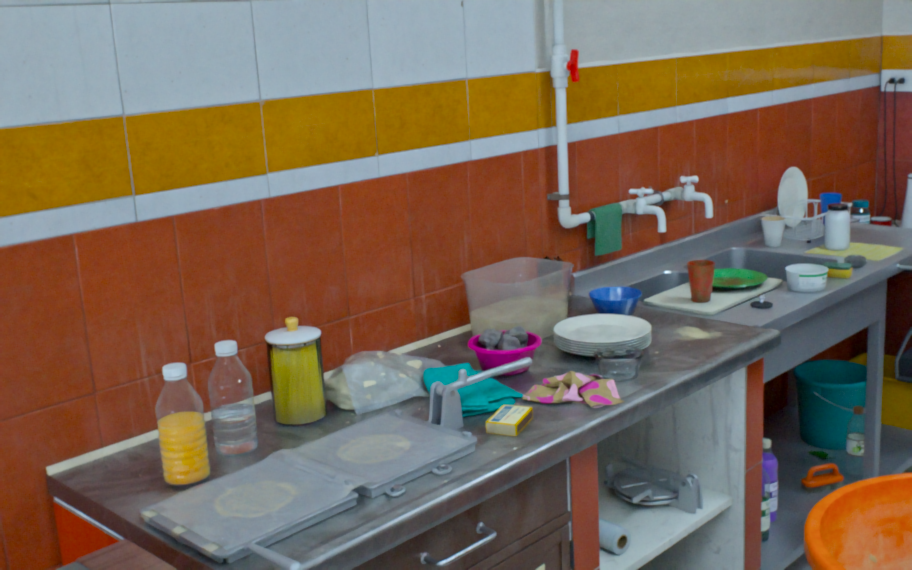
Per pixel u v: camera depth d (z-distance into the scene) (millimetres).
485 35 2642
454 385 2057
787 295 2888
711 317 2719
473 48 2617
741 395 2589
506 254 2804
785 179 3659
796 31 3806
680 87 3299
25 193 1858
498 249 2778
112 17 1933
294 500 1735
